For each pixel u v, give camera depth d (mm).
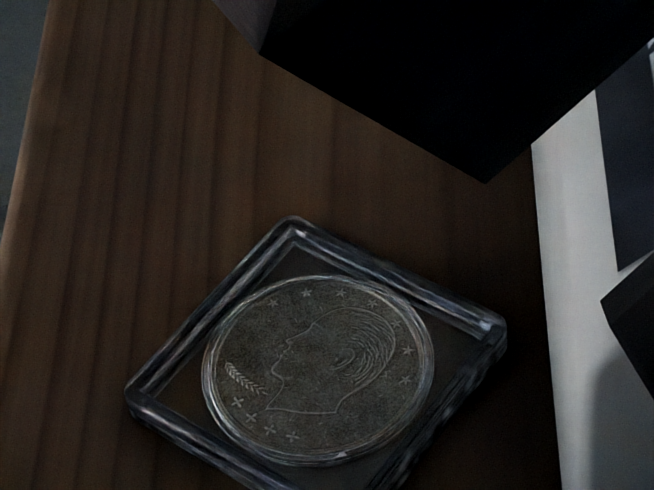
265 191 320
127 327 301
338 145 326
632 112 207
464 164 97
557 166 223
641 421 201
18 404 291
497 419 279
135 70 347
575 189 210
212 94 339
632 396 197
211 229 315
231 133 331
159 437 284
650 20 106
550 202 243
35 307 306
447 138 87
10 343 301
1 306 307
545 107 103
